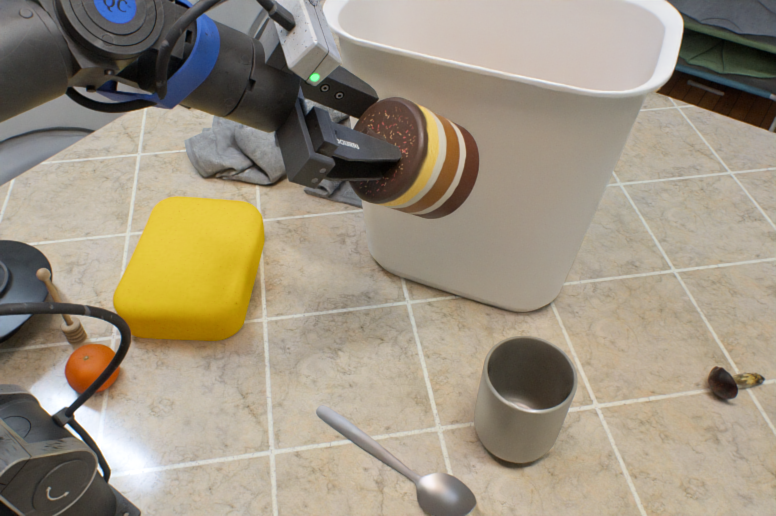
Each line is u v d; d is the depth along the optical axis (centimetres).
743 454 65.3
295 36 41.5
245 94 43.9
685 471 64.0
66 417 51.3
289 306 77.4
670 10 60.8
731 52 252.1
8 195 90.1
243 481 62.9
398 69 58.0
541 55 70.1
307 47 40.3
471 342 74.2
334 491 62.3
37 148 105.1
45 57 35.6
